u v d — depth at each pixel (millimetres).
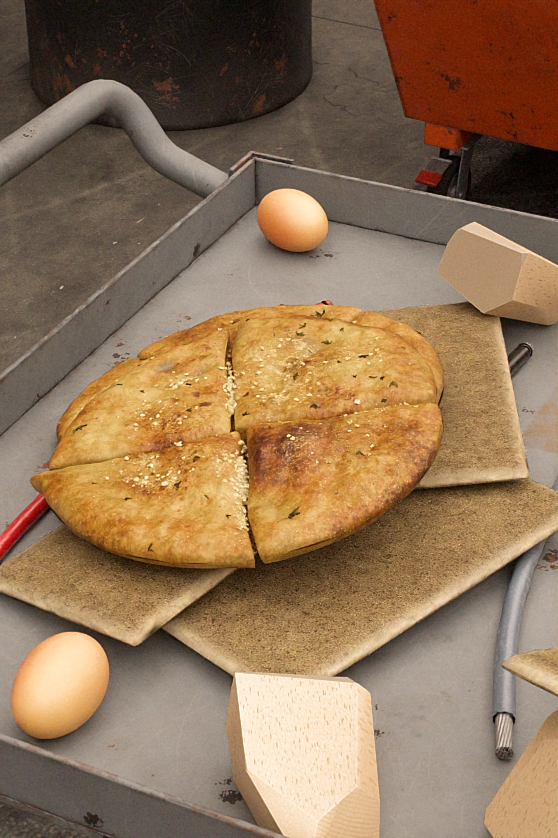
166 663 932
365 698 855
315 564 970
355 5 3920
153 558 931
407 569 960
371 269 1278
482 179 3207
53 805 840
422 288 1255
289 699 841
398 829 835
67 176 3234
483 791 854
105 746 882
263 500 946
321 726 833
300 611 936
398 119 3424
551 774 787
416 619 931
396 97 3509
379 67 3634
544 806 790
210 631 926
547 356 1179
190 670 927
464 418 1065
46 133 1251
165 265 1252
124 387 1061
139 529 938
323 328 1081
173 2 3254
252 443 983
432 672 924
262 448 969
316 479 943
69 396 1144
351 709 844
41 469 1078
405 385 1005
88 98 1294
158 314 1229
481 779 861
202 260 1292
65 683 866
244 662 904
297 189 1339
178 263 1269
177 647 942
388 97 3510
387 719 896
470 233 1172
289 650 910
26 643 946
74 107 1281
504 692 894
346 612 932
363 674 924
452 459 1025
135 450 1010
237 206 1334
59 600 942
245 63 3365
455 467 1017
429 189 2973
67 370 1163
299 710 837
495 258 1157
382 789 856
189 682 920
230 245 1310
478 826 836
